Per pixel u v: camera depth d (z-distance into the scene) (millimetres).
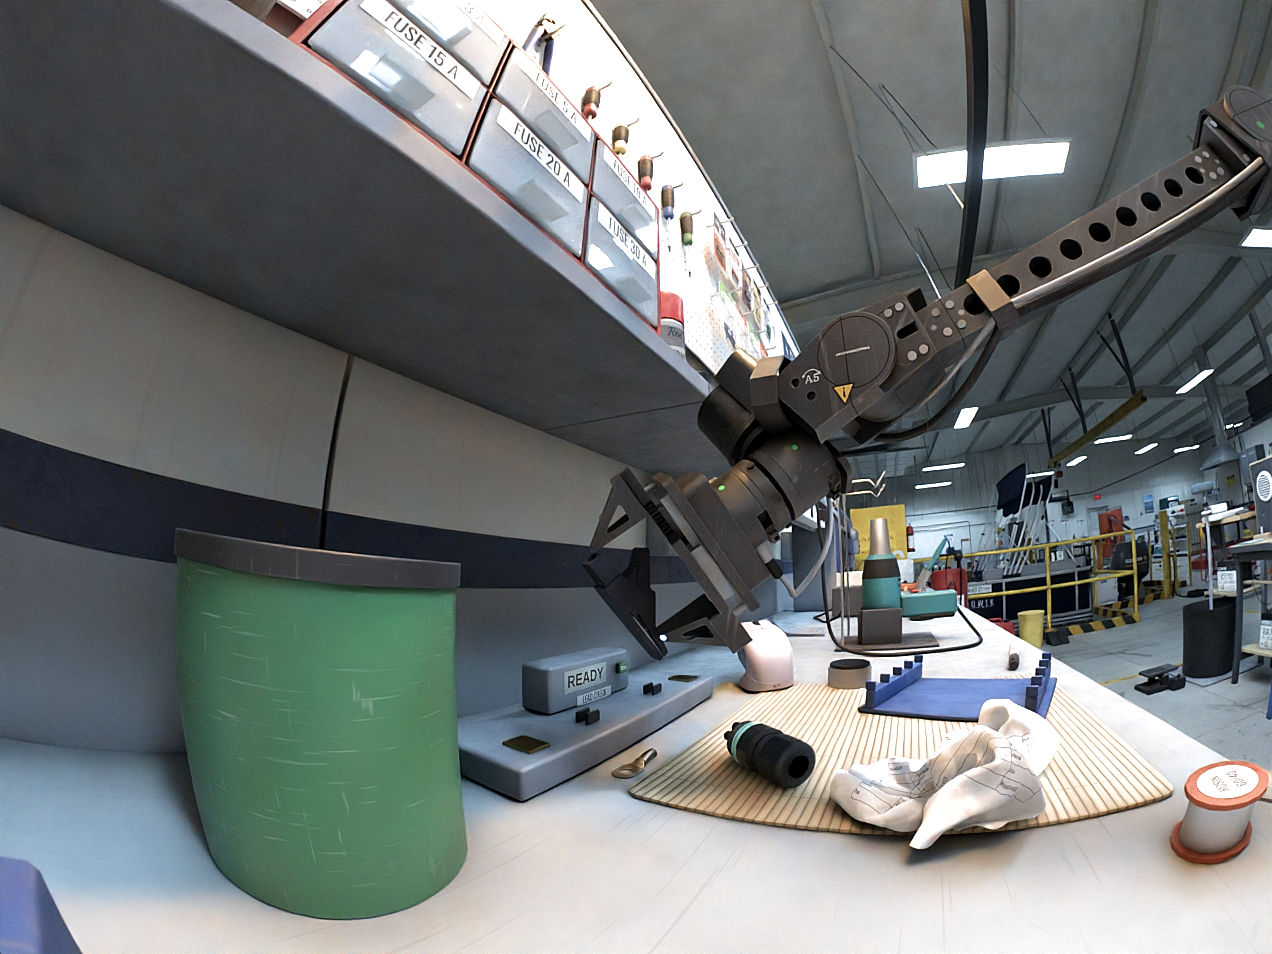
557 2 726
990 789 154
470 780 271
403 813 139
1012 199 3451
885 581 805
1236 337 4000
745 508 296
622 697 448
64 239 118
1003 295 218
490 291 288
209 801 97
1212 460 4450
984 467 13793
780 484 297
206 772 101
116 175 107
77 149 74
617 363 402
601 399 487
